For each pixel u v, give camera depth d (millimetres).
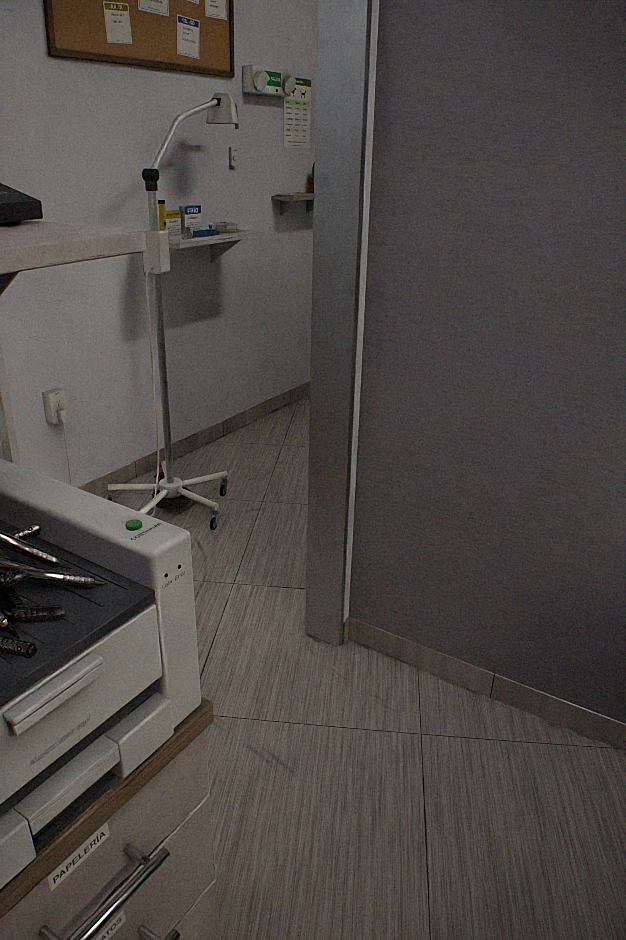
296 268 3708
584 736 1742
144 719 659
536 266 1426
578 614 1647
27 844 559
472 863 1420
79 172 2428
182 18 2617
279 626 2137
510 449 1598
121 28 2400
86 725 602
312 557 1986
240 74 2979
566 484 1553
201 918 897
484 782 1611
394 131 1487
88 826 631
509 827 1499
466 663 1875
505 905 1335
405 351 1658
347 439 1778
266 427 3635
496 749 1703
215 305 3230
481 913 1320
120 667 623
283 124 3310
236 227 2991
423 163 1478
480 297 1513
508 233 1433
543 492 1590
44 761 568
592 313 1397
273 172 3343
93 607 615
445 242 1513
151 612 642
